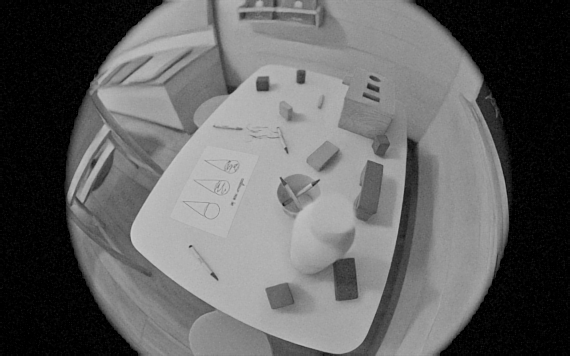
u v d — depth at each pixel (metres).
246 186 0.443
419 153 1.037
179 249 0.368
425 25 0.472
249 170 0.463
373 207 0.364
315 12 0.634
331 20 0.704
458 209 0.507
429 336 0.335
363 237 0.389
